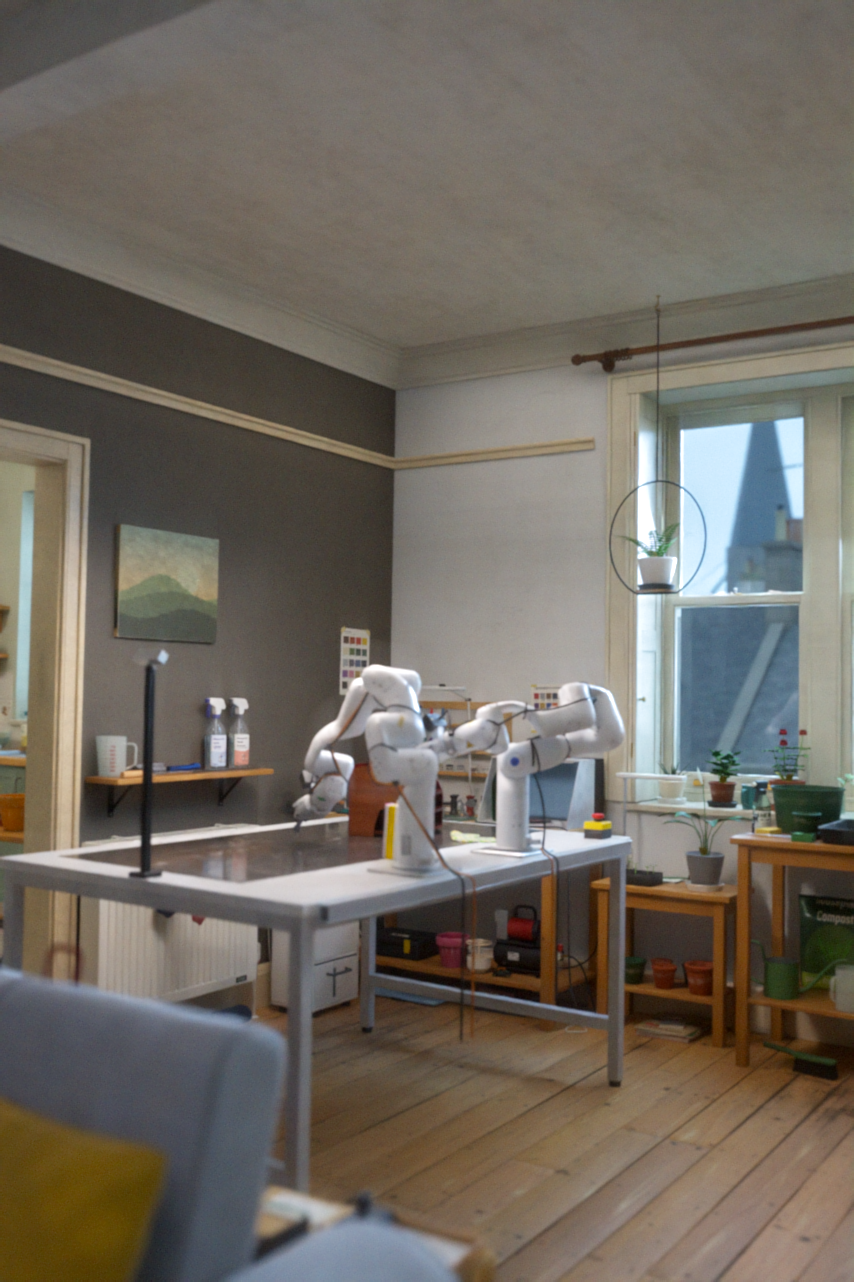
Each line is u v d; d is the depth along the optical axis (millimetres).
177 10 2475
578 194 3777
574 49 2906
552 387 5297
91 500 4216
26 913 4110
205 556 4652
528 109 3214
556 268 4463
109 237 4165
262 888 2886
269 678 4989
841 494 4835
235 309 4778
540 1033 4600
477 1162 3322
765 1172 3274
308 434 5175
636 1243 2838
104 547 4264
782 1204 3065
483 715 3468
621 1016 3996
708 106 3190
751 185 3697
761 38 2848
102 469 4259
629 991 4646
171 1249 1354
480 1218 2964
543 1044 4455
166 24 2506
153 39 2566
